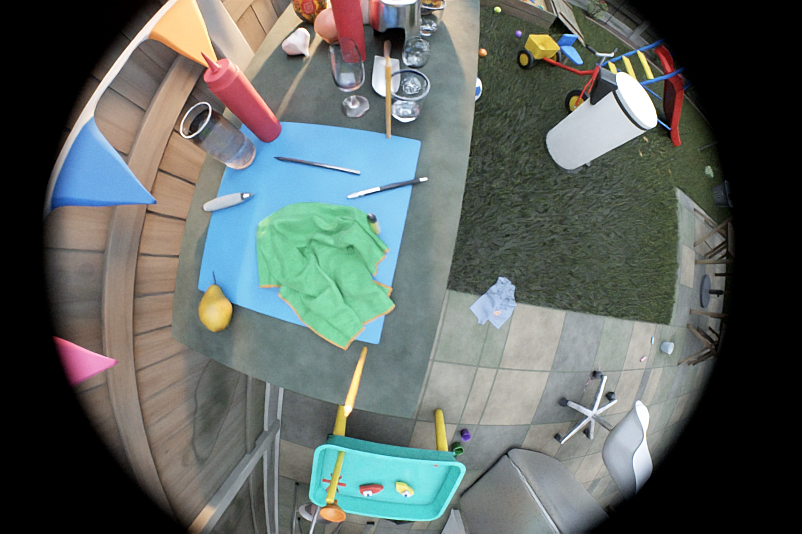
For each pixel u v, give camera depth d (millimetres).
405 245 363
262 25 457
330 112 379
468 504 1007
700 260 1175
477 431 1189
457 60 388
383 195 365
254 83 387
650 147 1325
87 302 209
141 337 342
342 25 287
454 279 1249
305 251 352
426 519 708
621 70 1371
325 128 373
